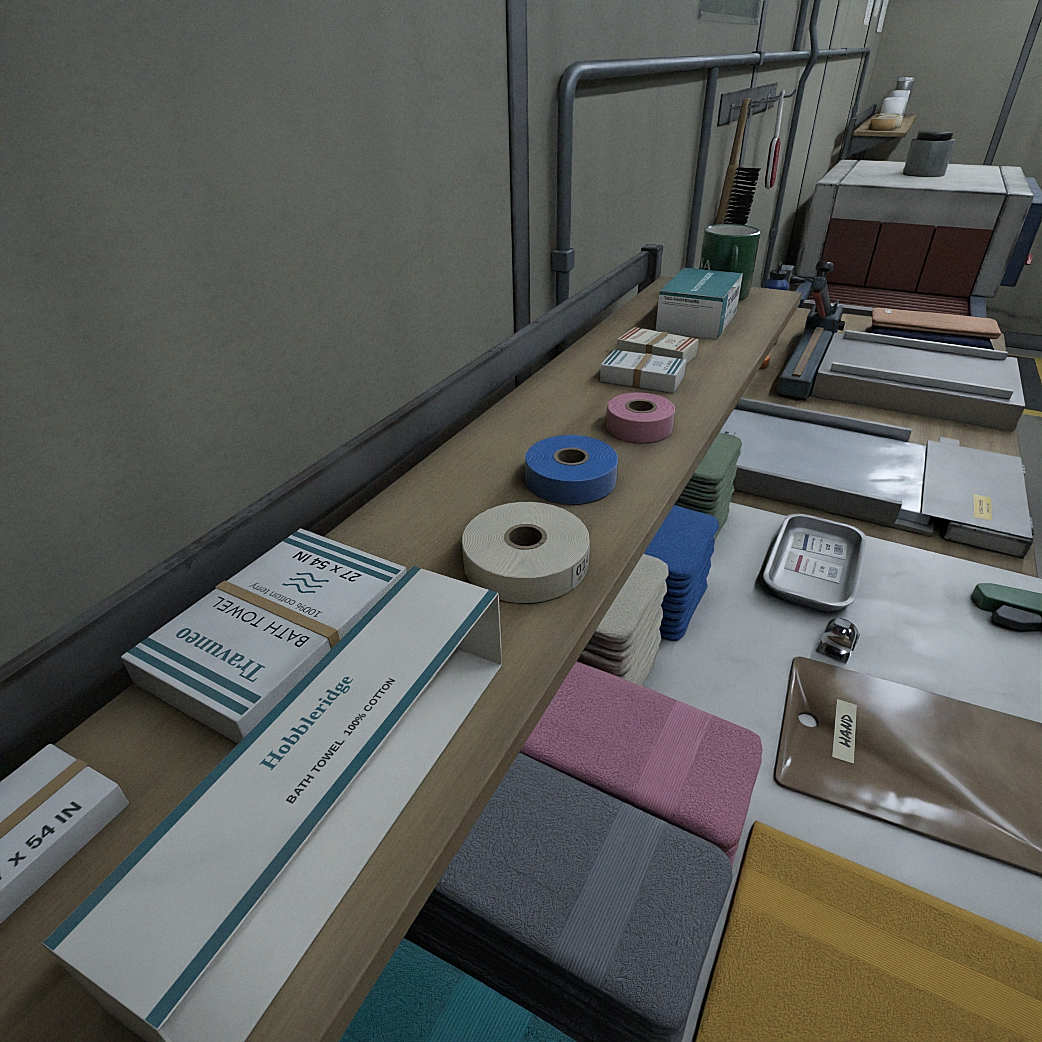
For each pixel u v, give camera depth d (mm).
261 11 460
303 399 590
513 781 588
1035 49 3635
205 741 383
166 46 411
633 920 493
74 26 366
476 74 685
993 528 1235
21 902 309
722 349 867
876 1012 616
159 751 378
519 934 490
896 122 3302
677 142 1277
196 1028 268
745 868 724
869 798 795
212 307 486
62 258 390
